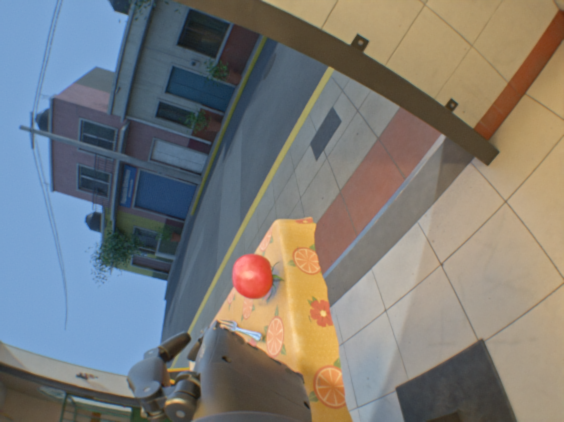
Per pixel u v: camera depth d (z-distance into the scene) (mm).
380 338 1163
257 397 132
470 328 815
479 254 868
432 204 1119
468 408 704
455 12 629
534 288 663
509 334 689
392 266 1232
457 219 988
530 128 773
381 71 665
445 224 1033
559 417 464
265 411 125
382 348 1134
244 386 134
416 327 1016
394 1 610
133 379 139
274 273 445
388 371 1061
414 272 1110
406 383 954
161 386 139
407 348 1020
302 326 355
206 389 125
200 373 138
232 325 551
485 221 877
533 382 569
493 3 605
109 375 2664
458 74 756
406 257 1173
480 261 857
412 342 1009
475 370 738
